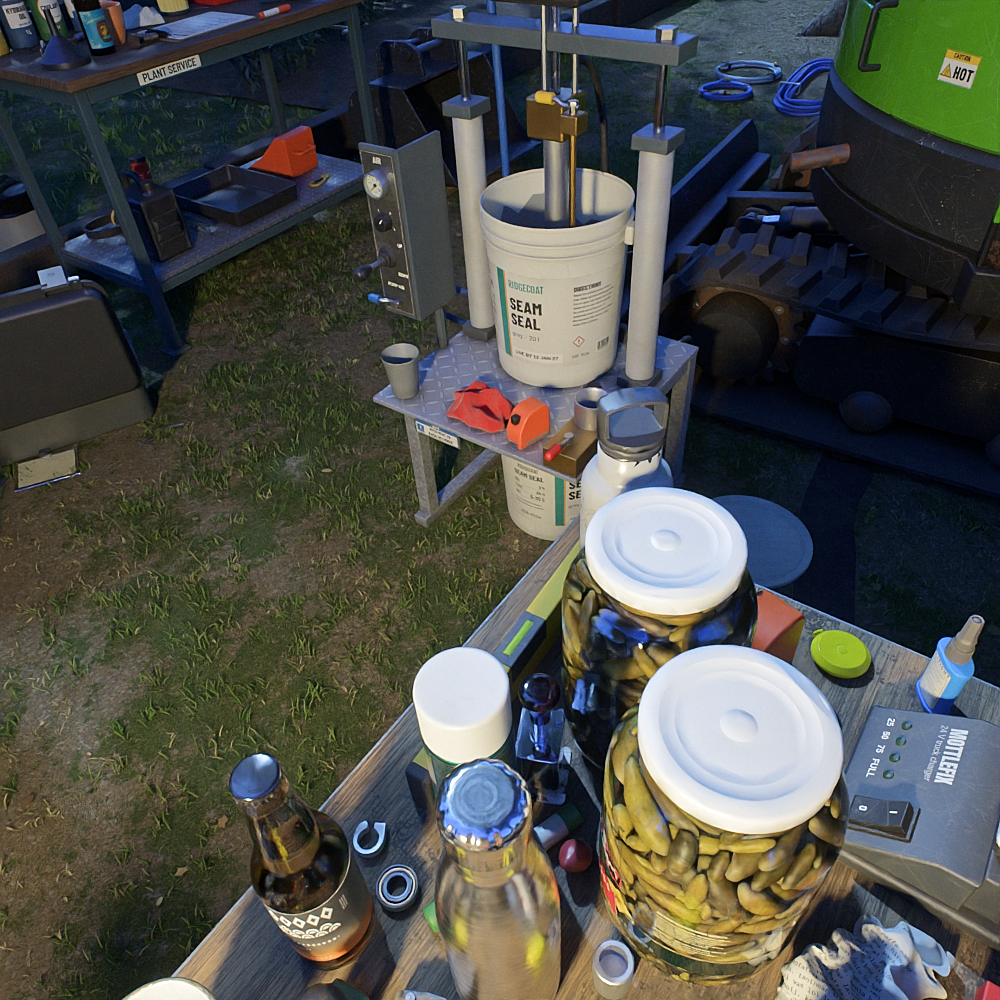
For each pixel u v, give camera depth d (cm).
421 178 154.9
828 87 200.6
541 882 40.2
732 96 427.3
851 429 210.3
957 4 149.7
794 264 199.3
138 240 242.4
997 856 51.6
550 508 185.6
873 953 52.1
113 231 273.1
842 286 187.9
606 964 51.9
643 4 570.8
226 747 155.4
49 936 132.6
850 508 196.2
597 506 60.5
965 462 198.4
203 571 192.4
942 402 192.1
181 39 234.7
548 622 70.2
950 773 56.9
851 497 199.1
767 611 65.3
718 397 224.2
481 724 47.1
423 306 170.1
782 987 50.8
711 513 53.1
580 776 63.9
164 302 257.4
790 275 195.4
